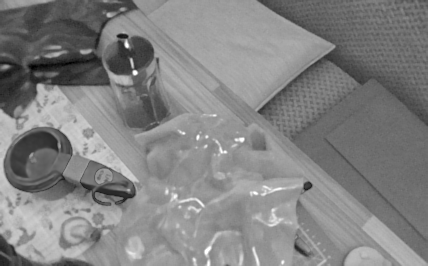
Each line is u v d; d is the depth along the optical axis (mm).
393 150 832
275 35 933
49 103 635
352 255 499
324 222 536
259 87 885
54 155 538
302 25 1065
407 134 847
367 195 795
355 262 492
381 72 947
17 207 555
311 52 935
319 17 1005
